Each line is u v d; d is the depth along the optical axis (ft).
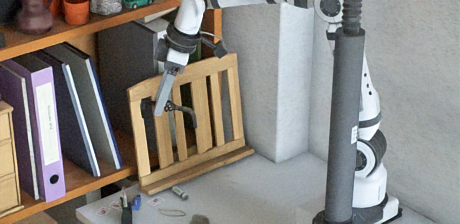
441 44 7.736
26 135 8.046
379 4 8.066
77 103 8.172
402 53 8.055
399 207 8.528
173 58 7.146
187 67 8.618
